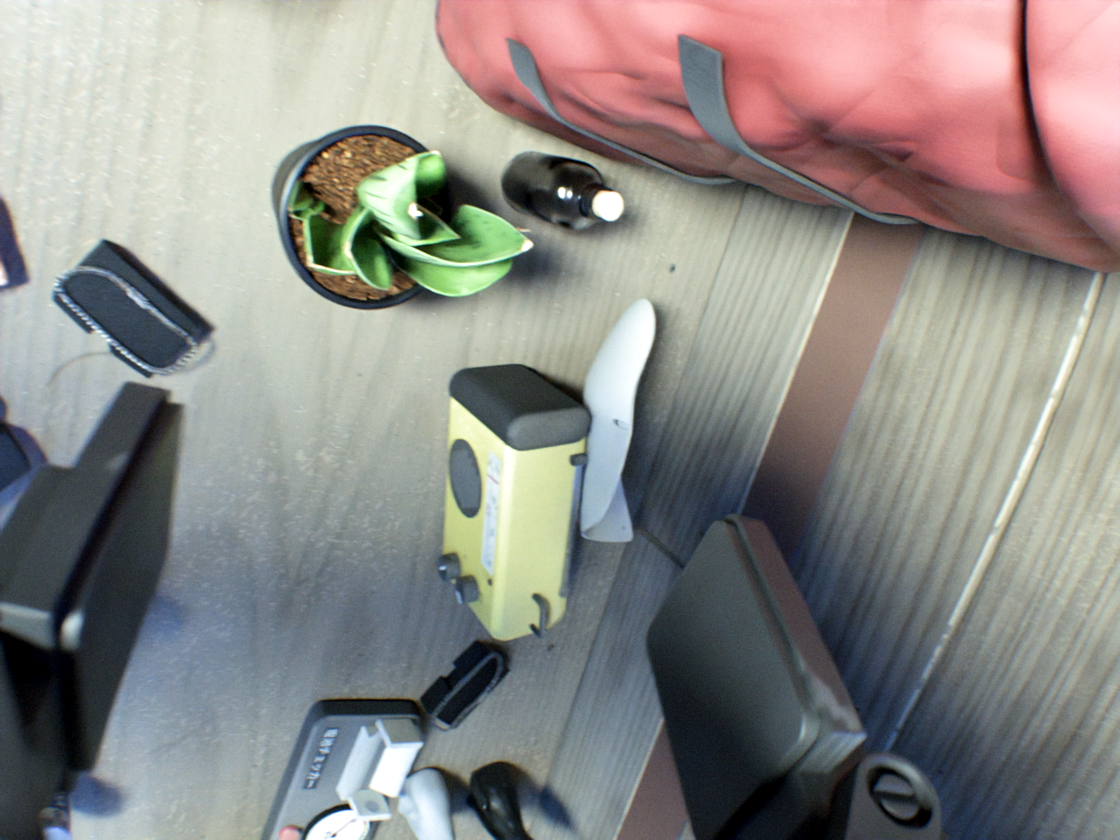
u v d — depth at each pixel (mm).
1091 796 367
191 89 381
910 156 212
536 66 334
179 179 395
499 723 687
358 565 545
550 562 514
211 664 513
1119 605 368
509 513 479
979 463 444
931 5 167
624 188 540
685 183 566
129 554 83
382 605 569
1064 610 394
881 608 489
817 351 540
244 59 388
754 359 590
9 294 370
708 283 616
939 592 458
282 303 448
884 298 500
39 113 346
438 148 461
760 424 580
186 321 408
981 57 164
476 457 498
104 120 364
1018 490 428
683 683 116
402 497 542
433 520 564
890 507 489
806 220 559
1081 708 378
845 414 518
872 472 501
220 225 415
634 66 270
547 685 702
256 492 484
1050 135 153
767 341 581
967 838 420
